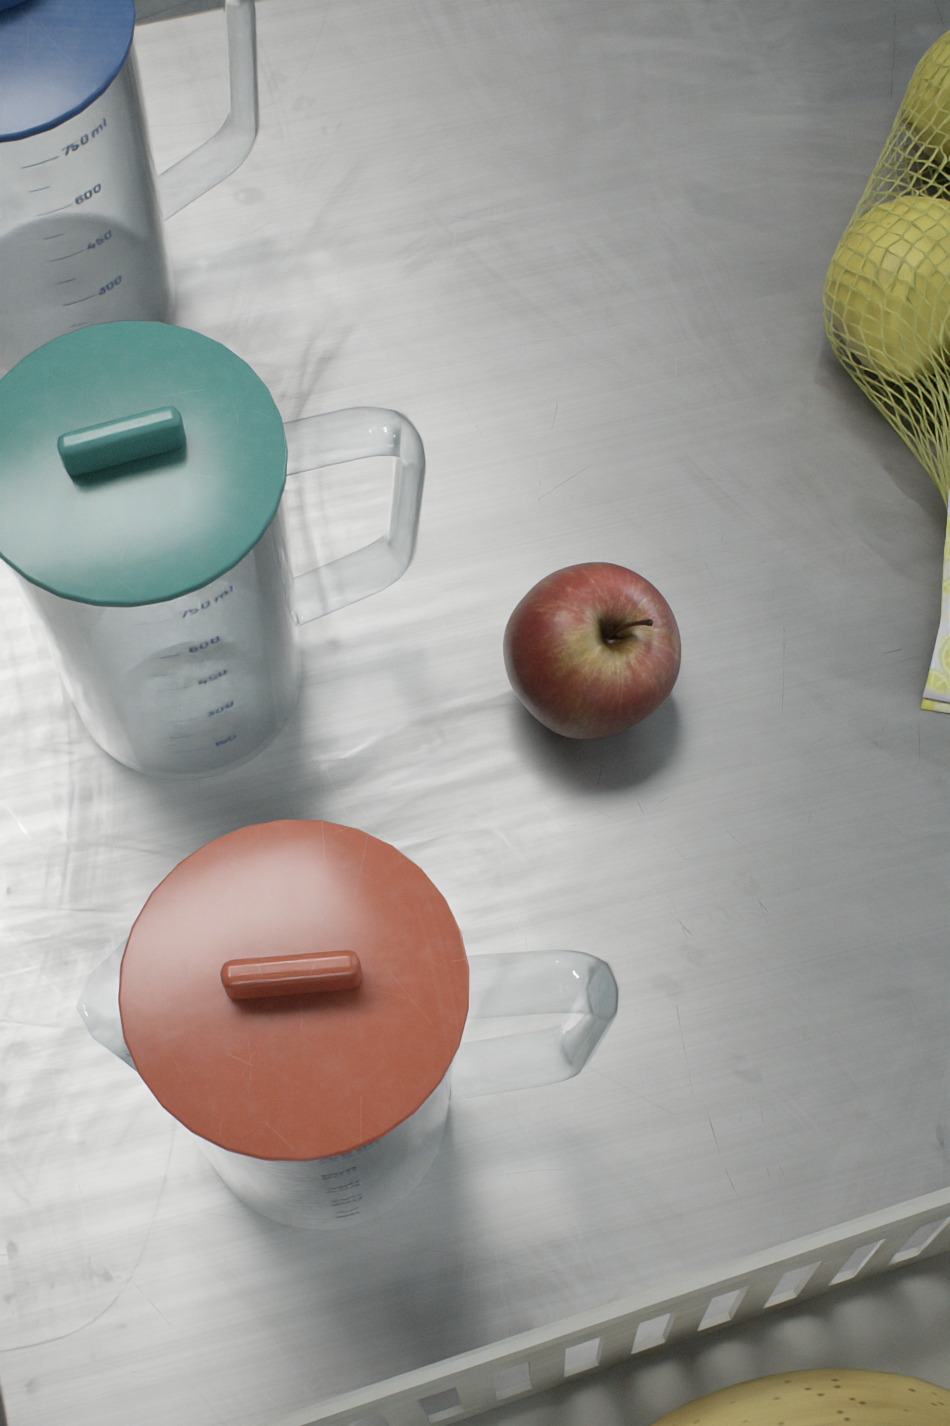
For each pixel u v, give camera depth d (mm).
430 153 863
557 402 824
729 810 766
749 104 873
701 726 777
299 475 811
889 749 775
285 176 859
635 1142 723
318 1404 615
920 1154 723
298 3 889
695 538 804
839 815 765
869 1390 664
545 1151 722
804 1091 730
